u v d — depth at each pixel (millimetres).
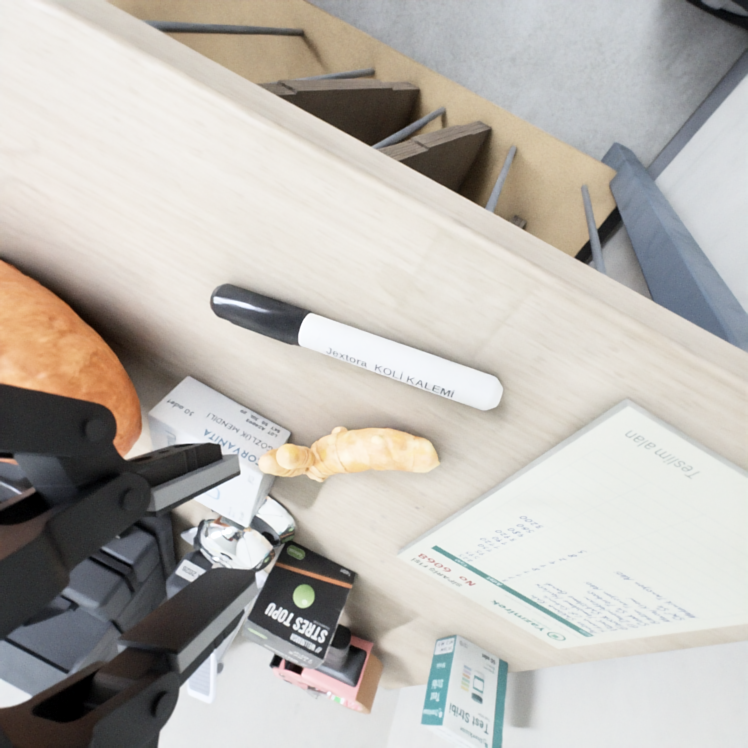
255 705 561
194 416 227
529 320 144
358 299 164
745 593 189
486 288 142
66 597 357
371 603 393
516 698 392
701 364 135
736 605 197
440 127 683
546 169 668
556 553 221
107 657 440
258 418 241
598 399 155
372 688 471
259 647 605
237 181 149
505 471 200
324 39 660
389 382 189
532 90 754
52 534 75
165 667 102
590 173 651
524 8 689
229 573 136
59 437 79
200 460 120
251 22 680
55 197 187
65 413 80
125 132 152
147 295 209
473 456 201
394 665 514
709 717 239
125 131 152
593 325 137
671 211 469
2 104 164
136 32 142
